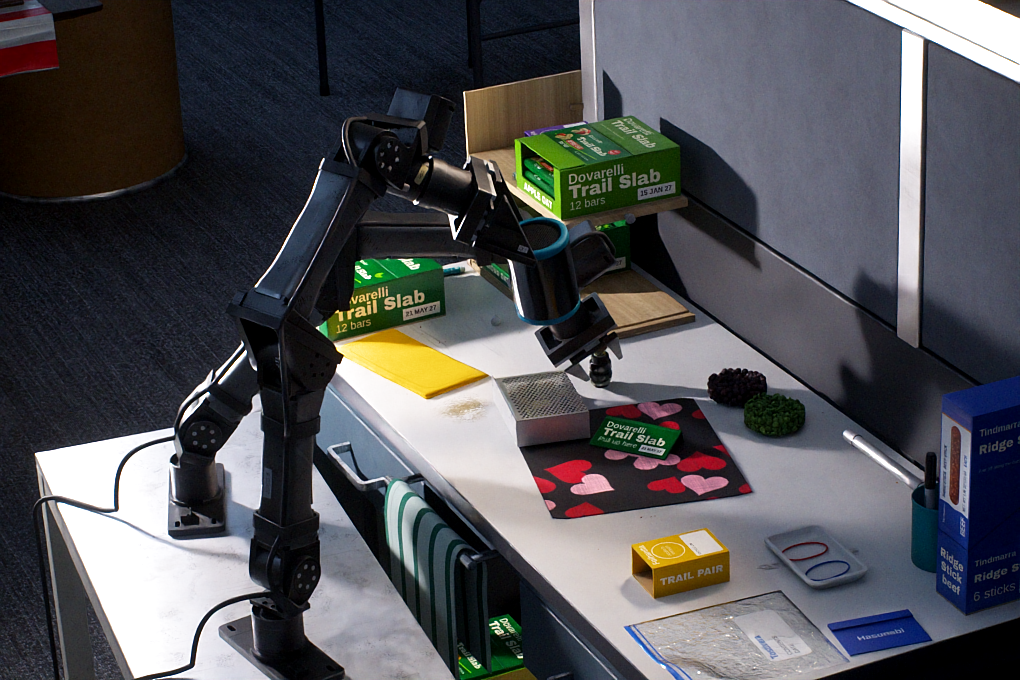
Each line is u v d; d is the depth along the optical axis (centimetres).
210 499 354.4
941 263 325.3
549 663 330.2
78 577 378.1
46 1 524.3
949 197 320.4
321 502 355.9
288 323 299.7
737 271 375.0
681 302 390.0
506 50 776.3
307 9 821.6
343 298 343.9
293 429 307.6
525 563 322.1
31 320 610.5
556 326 353.1
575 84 401.3
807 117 348.1
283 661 316.4
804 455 343.6
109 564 342.4
